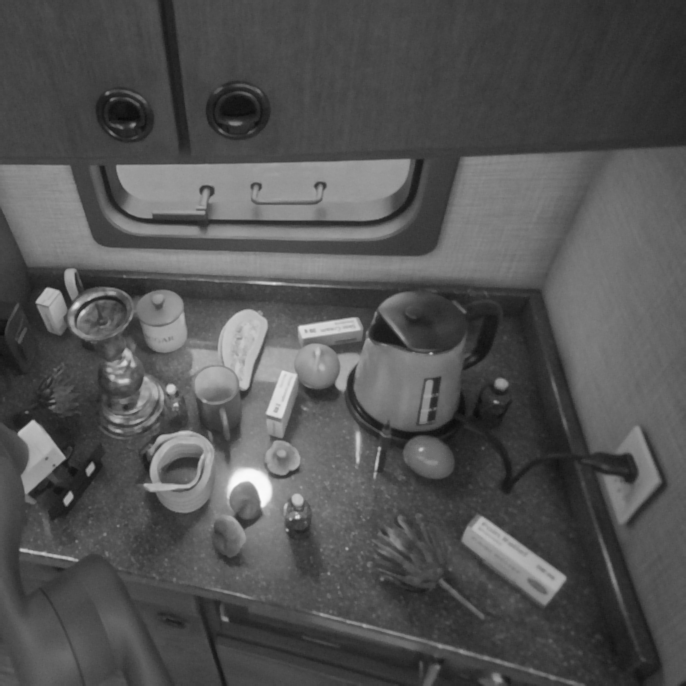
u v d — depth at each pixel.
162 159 0.708
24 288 1.397
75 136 0.688
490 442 1.003
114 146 0.685
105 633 0.536
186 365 1.201
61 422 1.161
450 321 0.902
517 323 1.145
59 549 0.998
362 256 1.154
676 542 0.722
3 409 1.207
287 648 1.175
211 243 1.205
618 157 0.886
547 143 0.580
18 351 1.217
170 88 0.620
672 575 0.731
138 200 1.280
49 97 0.659
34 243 1.343
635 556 0.803
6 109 0.684
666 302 0.747
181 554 0.958
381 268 1.166
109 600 0.546
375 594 0.883
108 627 0.538
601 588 0.839
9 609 0.548
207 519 0.987
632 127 0.557
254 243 1.178
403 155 0.638
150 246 1.251
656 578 0.761
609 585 0.819
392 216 1.110
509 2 0.505
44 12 0.592
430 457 0.938
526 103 0.557
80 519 1.024
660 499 0.750
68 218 1.260
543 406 1.026
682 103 0.537
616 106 0.547
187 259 1.267
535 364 1.067
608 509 0.865
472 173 0.984
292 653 1.188
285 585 0.906
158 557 0.961
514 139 0.582
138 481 1.051
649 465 0.751
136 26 0.580
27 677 0.518
